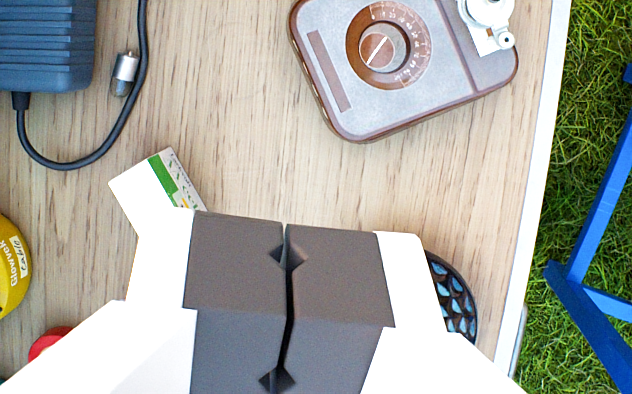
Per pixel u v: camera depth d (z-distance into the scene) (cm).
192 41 46.2
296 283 6.7
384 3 39.6
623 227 120.2
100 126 47.9
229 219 7.3
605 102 114.6
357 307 6.5
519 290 47.8
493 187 46.6
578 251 108.3
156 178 42.7
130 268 49.9
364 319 6.4
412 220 47.5
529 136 45.7
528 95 45.1
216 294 6.3
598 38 113.1
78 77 43.7
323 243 7.3
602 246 120.4
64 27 41.3
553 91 44.8
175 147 47.8
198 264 6.6
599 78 115.2
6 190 49.5
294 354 6.6
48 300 51.1
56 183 49.1
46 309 51.3
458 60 39.2
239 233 7.1
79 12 42.3
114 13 46.2
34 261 50.5
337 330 6.4
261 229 7.3
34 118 48.2
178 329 5.9
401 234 7.7
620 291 122.7
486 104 45.5
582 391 127.4
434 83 40.1
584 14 113.1
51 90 42.6
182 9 45.8
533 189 46.3
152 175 42.6
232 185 48.0
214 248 6.9
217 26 45.8
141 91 47.2
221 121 47.2
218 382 6.7
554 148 118.2
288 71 46.1
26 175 49.2
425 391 6.0
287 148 47.2
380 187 47.2
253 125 47.0
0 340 52.3
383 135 45.7
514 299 48.0
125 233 49.4
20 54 41.9
